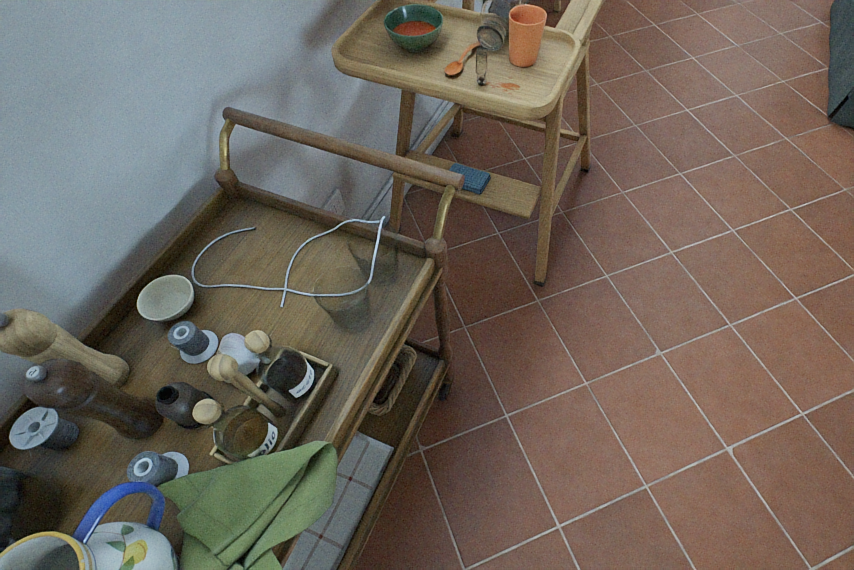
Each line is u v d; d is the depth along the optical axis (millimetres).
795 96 1975
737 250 1561
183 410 580
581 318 1436
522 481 1193
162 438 618
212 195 802
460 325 1430
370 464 1005
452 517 1151
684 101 1969
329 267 758
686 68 2089
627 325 1421
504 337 1406
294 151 1055
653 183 1727
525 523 1142
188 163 800
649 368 1347
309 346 685
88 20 587
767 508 1152
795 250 1557
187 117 767
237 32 801
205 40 749
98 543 436
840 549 1103
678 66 2098
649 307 1453
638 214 1649
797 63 2096
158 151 739
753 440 1238
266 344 514
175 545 552
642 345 1386
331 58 1064
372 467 1001
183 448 611
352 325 690
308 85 1022
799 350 1370
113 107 652
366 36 930
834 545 1108
